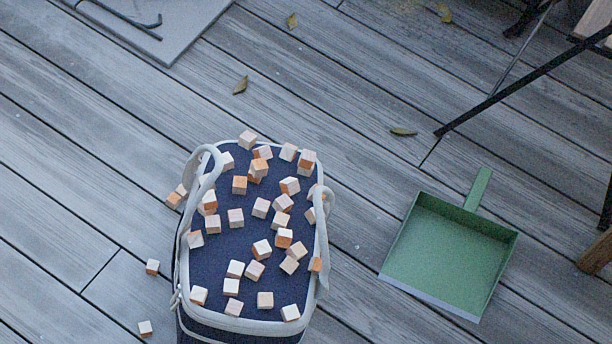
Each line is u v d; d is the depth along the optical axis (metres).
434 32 2.110
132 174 1.909
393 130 1.975
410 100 2.016
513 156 1.953
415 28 2.114
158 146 1.944
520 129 1.986
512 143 1.968
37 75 2.025
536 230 1.869
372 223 1.867
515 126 1.990
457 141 1.968
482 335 1.756
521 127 1.989
